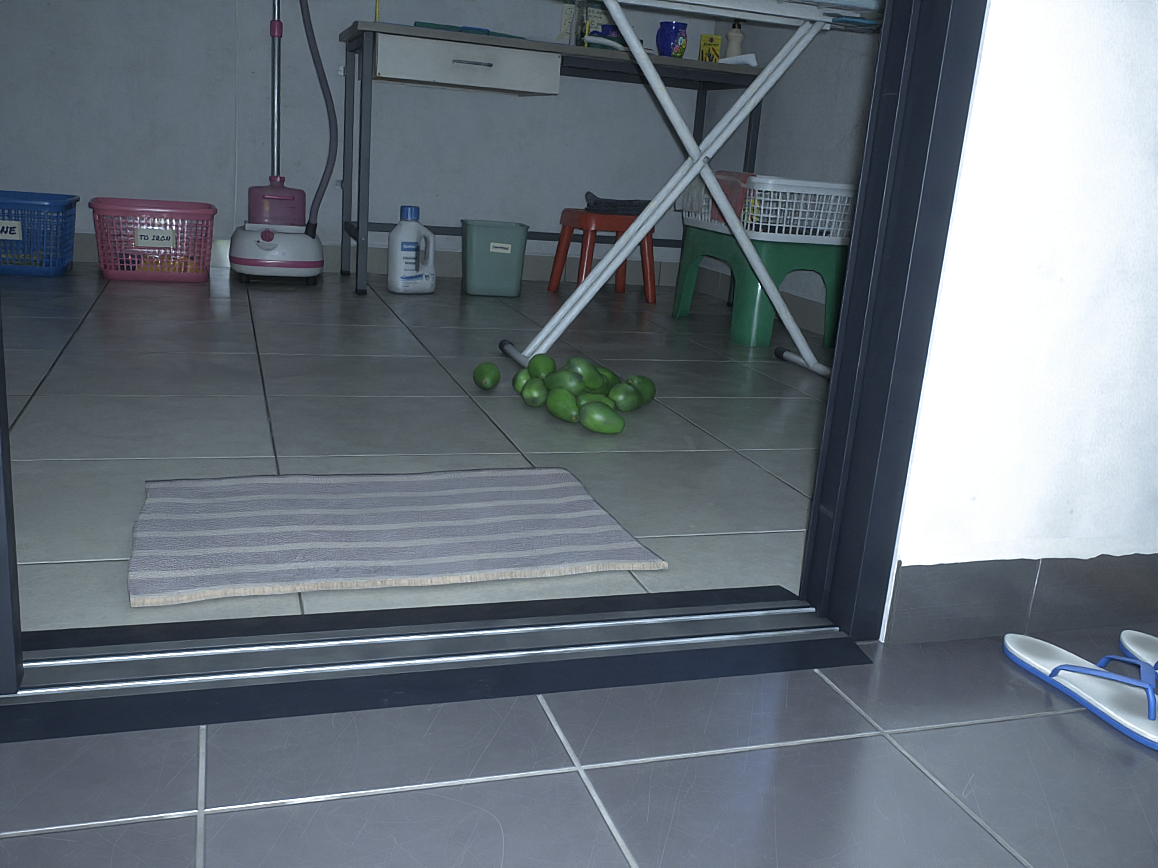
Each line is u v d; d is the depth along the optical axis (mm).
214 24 3514
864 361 1131
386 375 2270
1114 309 1150
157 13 3453
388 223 3812
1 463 848
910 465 1125
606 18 3911
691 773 892
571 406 1986
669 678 1050
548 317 3227
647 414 2119
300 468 1604
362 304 3179
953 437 1129
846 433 1168
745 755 926
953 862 804
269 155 3678
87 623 1065
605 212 3596
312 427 1829
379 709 951
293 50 3611
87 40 3412
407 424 1898
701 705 1005
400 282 3439
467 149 3885
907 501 1133
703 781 882
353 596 1178
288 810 800
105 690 931
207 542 1278
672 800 853
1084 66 1054
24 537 1263
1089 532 1229
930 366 1094
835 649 1137
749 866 780
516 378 2175
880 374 1107
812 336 3289
